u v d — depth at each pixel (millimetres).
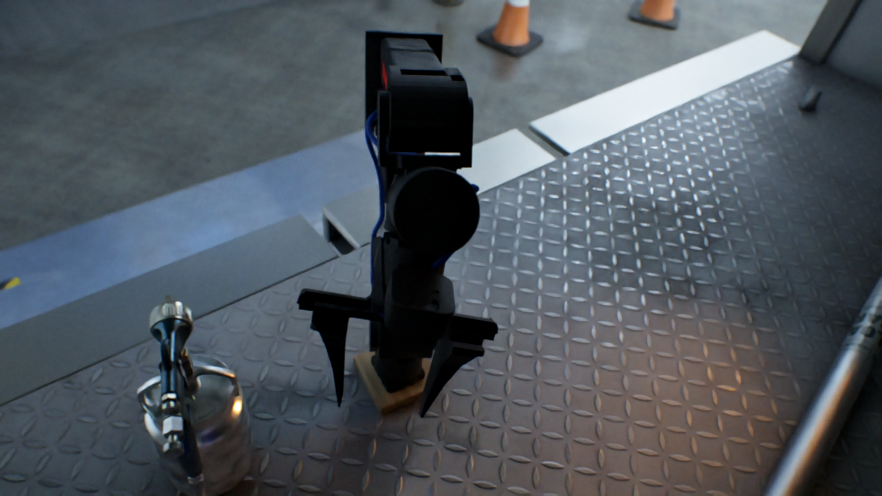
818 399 839
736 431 836
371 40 697
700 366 903
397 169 729
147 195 2496
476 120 3069
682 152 1264
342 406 806
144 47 3239
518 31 3540
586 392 855
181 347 572
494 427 805
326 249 992
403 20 3704
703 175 1217
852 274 1064
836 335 968
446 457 772
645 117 1340
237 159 2699
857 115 1423
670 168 1223
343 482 739
